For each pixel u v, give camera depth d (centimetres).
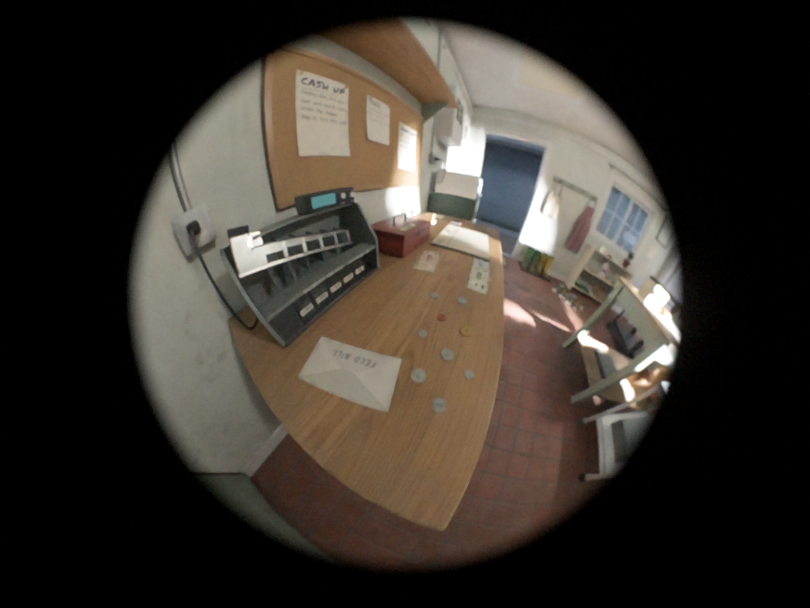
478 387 21.2
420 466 12.7
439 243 61.2
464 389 21.1
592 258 148.3
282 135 19.8
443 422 17.4
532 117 89.0
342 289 36.3
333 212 36.0
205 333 20.3
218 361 24.0
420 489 10.3
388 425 17.0
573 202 129.5
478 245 64.2
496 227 421.1
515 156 286.0
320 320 30.1
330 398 18.9
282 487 29.0
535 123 92.4
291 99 14.4
